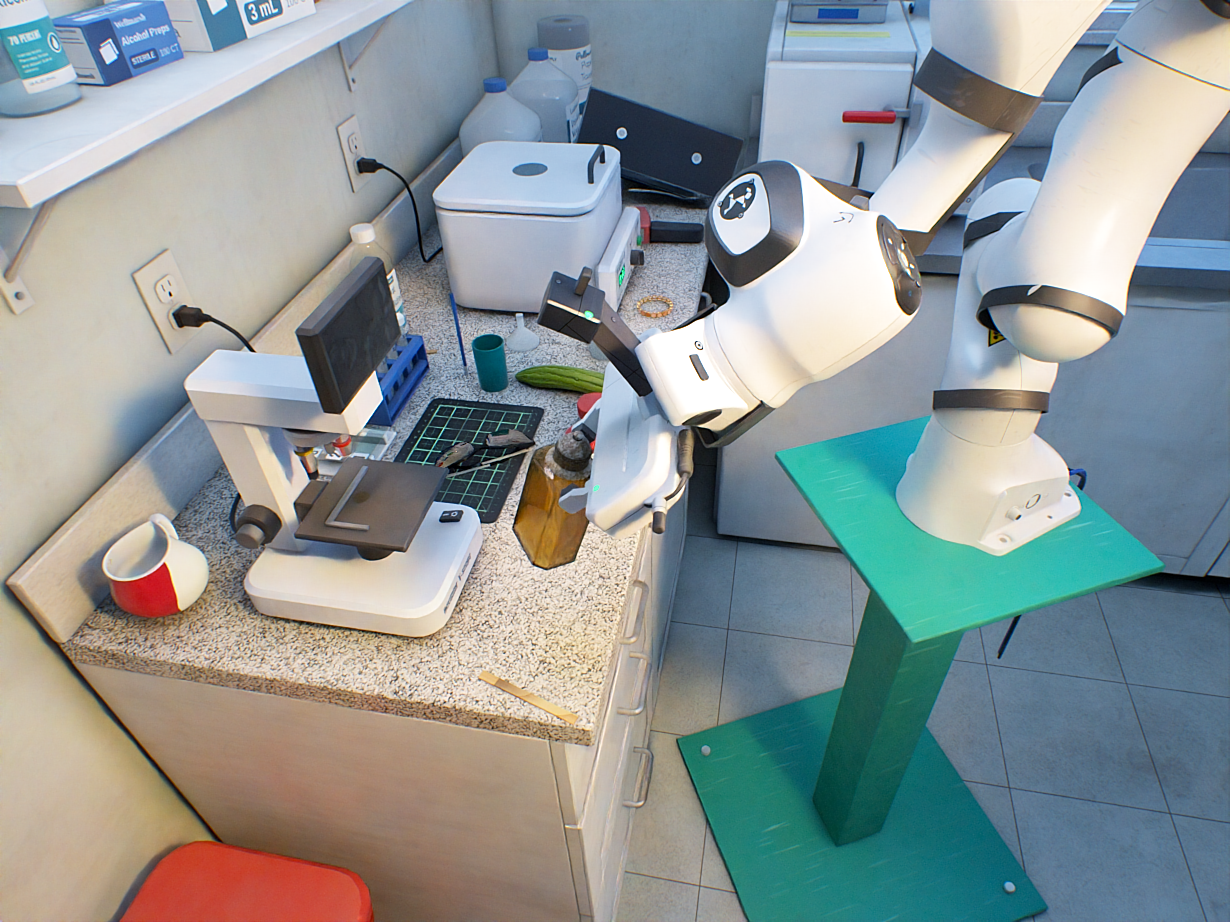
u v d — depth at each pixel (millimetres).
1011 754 1672
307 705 835
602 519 583
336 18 929
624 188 1765
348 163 1361
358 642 839
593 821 990
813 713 1746
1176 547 1854
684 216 1640
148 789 1045
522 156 1356
